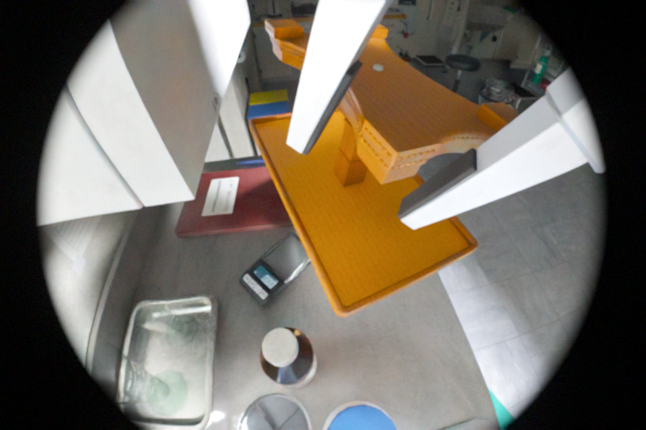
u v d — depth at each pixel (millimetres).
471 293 1281
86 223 321
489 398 273
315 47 55
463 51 3401
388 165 57
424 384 293
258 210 475
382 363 313
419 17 3359
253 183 527
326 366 314
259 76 3024
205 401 264
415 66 3545
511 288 1281
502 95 2317
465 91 2956
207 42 150
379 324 348
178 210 507
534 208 1657
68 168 84
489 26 3189
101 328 293
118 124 78
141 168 93
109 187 95
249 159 614
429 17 3340
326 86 61
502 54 3745
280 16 2847
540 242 1466
